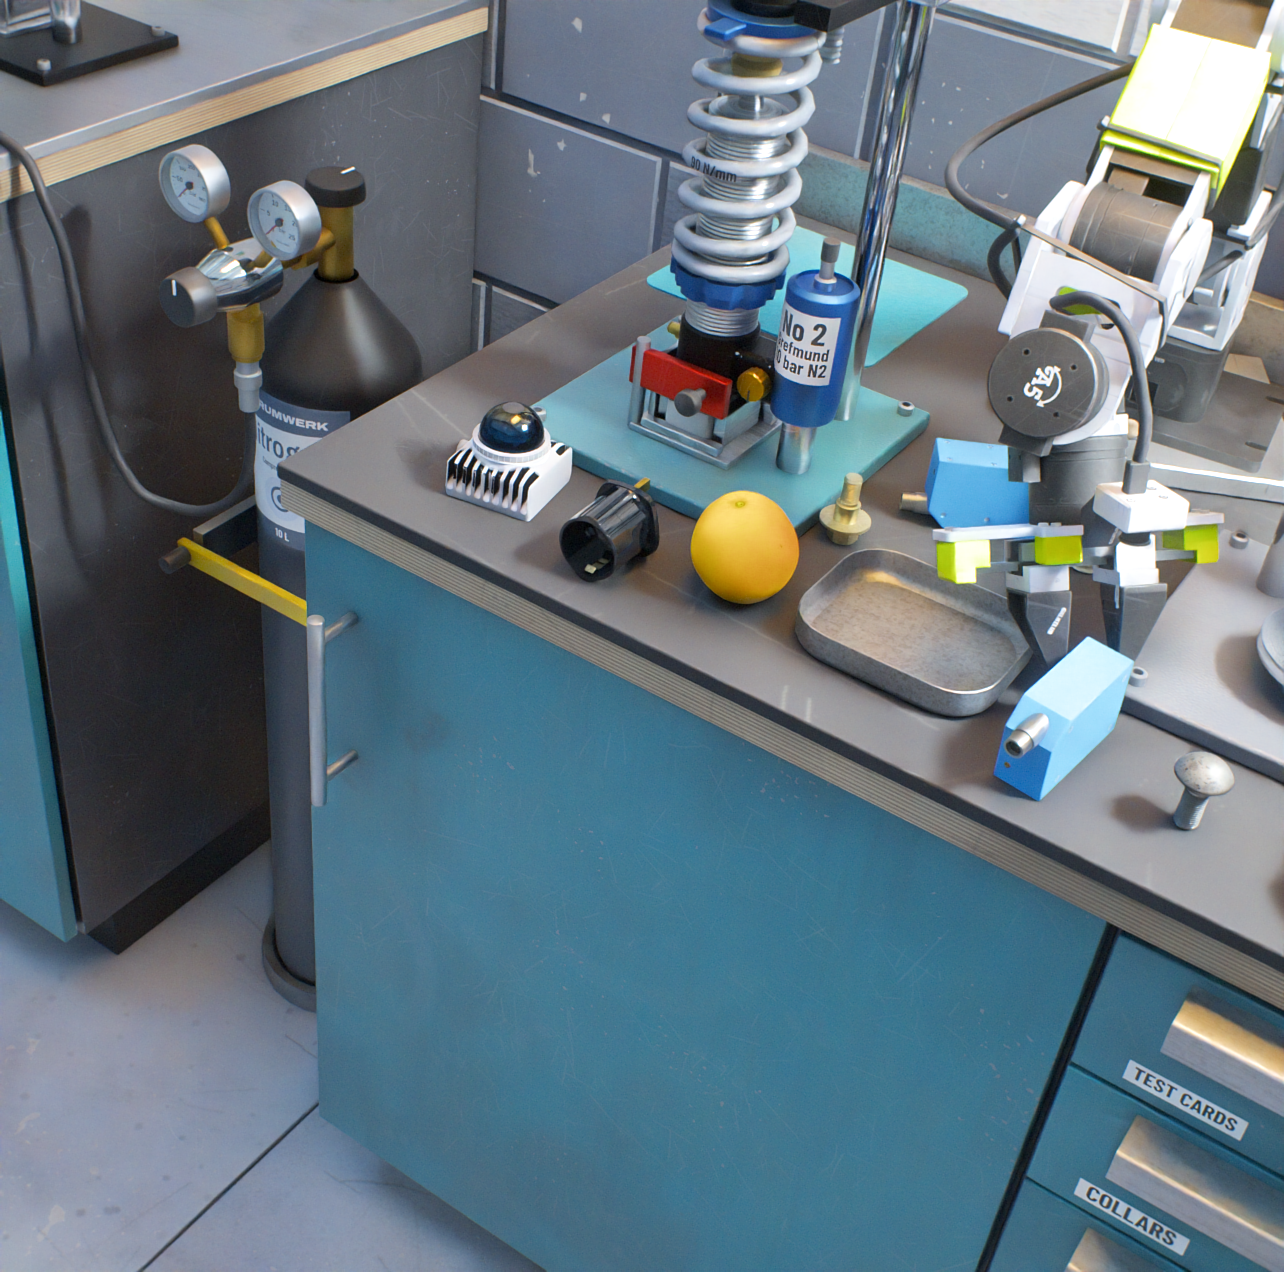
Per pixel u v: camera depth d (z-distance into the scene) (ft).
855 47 4.819
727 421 3.820
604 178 5.514
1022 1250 3.665
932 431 4.141
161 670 5.451
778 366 3.683
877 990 3.542
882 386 4.296
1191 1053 2.999
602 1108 4.313
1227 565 3.708
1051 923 3.190
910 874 3.335
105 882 5.662
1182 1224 3.361
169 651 5.445
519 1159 4.654
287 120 4.903
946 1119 3.607
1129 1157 3.211
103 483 4.884
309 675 3.905
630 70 5.269
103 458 4.842
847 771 3.234
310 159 5.052
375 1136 5.052
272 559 4.861
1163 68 3.133
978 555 3.142
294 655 5.014
